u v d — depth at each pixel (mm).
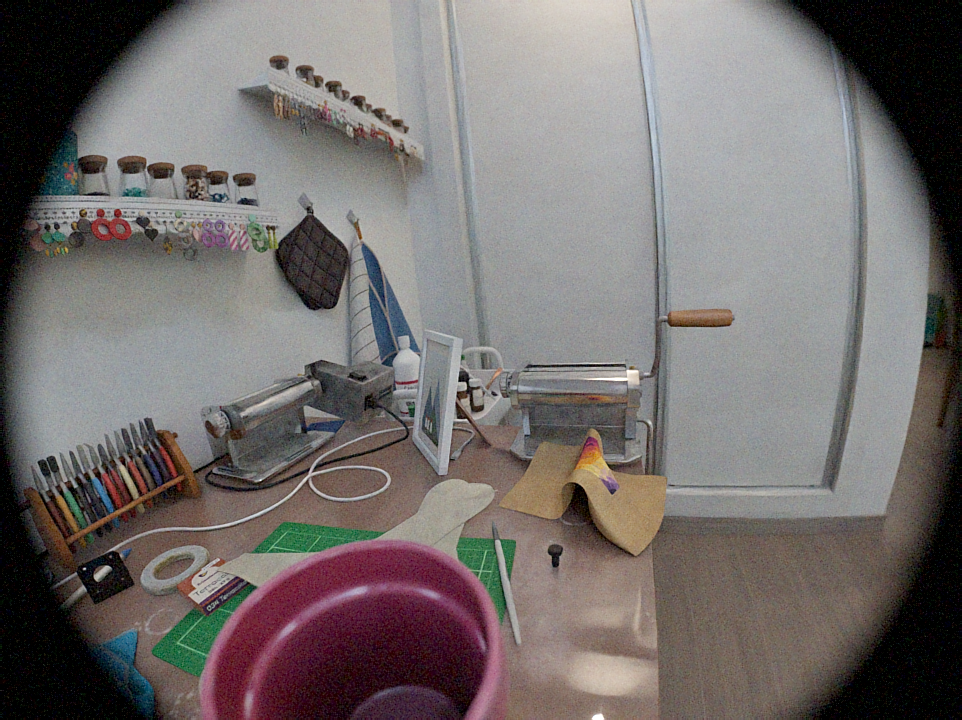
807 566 1051
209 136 620
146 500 450
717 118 998
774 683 711
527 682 236
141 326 533
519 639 265
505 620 294
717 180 1053
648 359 1309
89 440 448
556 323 1381
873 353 982
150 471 504
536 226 1310
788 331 1096
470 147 1301
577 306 1340
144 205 447
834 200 941
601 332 1338
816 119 891
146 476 456
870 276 932
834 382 1078
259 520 460
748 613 945
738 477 1269
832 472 1144
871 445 1055
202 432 643
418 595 212
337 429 767
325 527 437
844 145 881
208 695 119
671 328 1222
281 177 811
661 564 1223
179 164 571
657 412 1313
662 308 1218
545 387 536
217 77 610
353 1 978
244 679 152
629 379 503
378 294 1116
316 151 913
